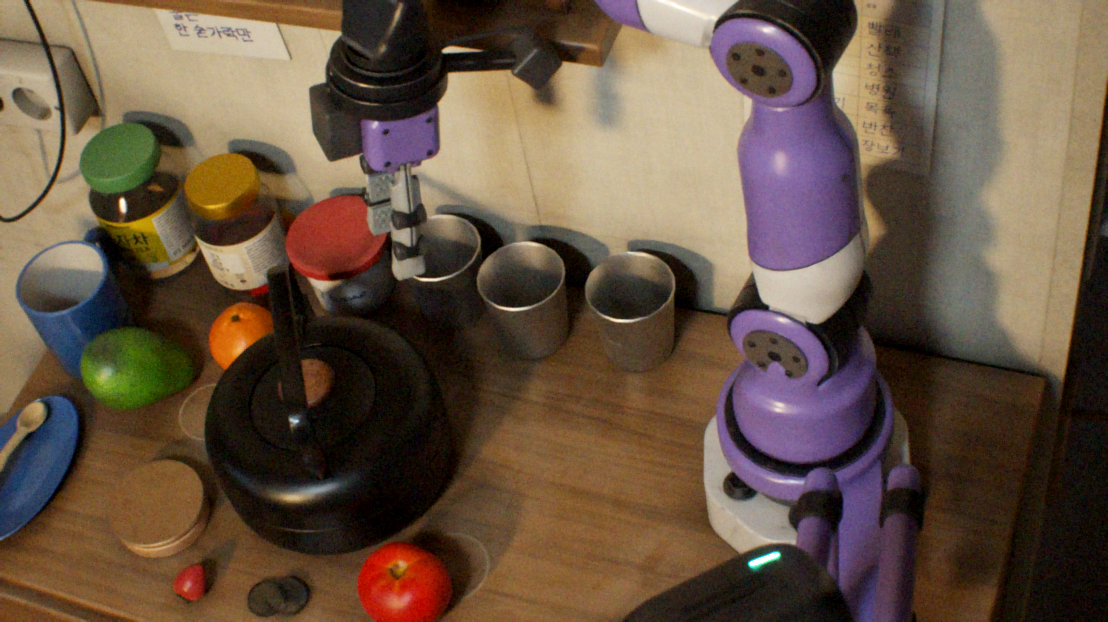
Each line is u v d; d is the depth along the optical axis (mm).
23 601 1245
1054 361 1217
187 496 1245
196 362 1355
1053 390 1244
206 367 1350
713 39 845
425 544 1213
